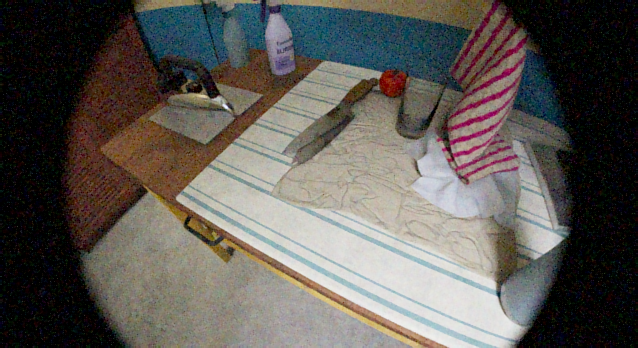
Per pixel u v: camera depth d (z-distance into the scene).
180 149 0.496
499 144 0.406
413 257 0.314
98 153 1.091
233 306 1.034
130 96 1.154
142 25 1.049
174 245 1.237
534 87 0.492
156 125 0.562
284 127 0.506
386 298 0.282
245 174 0.423
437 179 0.394
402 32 0.575
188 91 0.540
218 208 0.378
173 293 1.069
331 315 1.000
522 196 0.366
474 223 0.340
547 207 0.348
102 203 1.199
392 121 0.504
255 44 0.835
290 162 0.438
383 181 0.399
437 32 0.533
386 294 0.285
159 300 1.045
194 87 0.535
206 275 1.129
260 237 0.343
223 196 0.394
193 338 0.941
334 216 0.360
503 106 0.321
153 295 1.060
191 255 1.198
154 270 1.144
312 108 0.548
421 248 0.321
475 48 0.343
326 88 0.604
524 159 0.421
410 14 0.533
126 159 0.486
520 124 0.491
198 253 1.205
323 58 0.749
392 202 0.371
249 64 0.753
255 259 0.897
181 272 1.139
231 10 0.619
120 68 1.047
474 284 0.284
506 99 0.314
